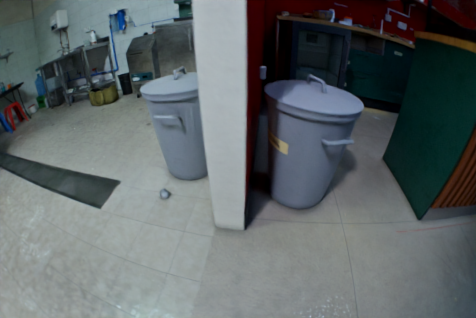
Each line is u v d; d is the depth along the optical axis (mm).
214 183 652
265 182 1024
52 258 580
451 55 438
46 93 2585
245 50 400
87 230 743
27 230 663
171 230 784
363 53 1614
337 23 1493
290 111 596
